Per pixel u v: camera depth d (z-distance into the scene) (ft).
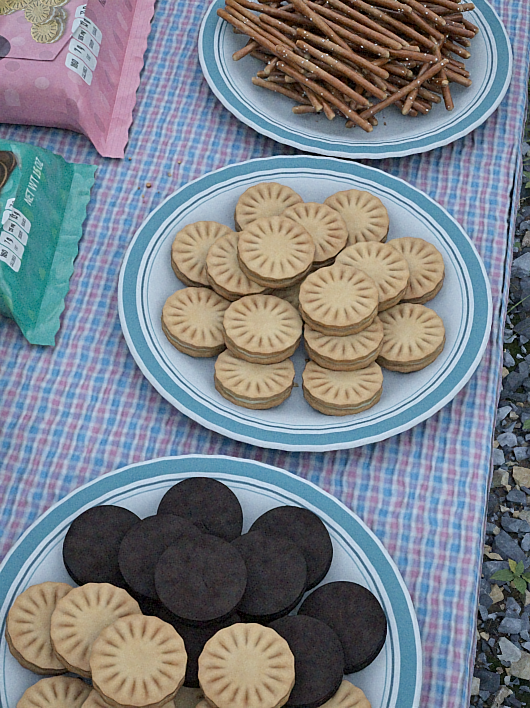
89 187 2.669
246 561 2.104
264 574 2.089
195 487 2.194
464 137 2.811
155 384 2.337
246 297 2.434
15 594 2.097
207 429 2.353
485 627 4.769
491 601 4.832
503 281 2.581
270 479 2.226
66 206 2.635
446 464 2.328
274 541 2.118
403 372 2.426
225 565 2.059
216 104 2.849
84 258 2.581
